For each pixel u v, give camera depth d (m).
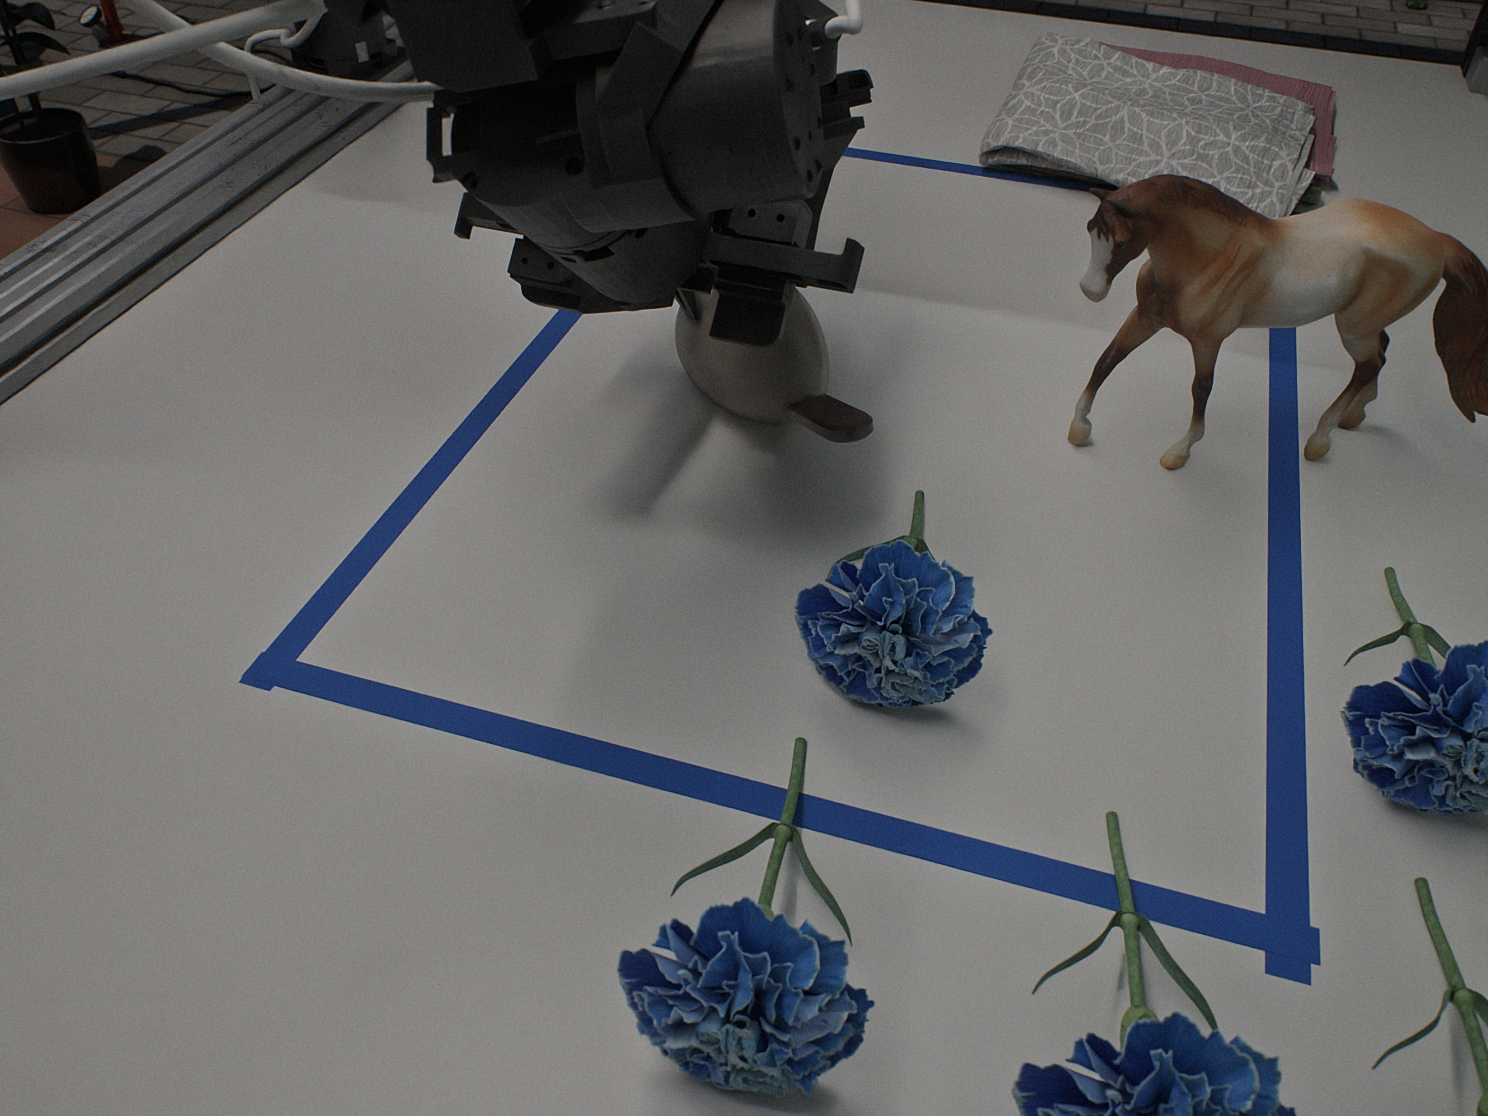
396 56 0.914
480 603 0.542
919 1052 0.395
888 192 0.845
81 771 0.471
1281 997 0.411
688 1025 0.360
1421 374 0.690
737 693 0.506
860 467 0.619
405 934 0.422
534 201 0.391
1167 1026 0.332
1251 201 0.806
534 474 0.610
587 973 0.413
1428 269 0.554
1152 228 0.528
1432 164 0.894
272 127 0.832
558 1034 0.397
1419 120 0.952
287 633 0.526
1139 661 0.523
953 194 0.845
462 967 0.414
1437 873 0.448
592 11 0.370
